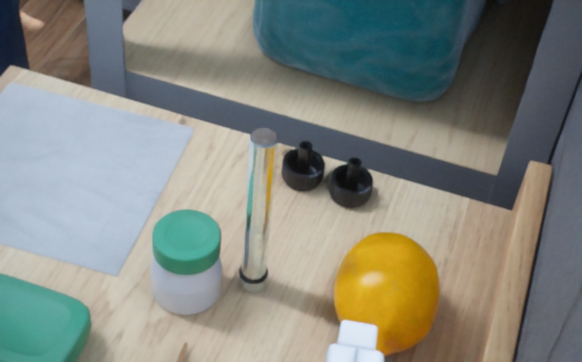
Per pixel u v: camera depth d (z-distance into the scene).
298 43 0.919
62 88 0.880
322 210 0.800
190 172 0.818
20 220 0.764
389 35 0.889
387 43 0.894
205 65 0.951
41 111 0.855
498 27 1.036
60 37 2.367
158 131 0.849
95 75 0.952
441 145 0.897
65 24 2.404
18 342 0.650
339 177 0.816
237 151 0.840
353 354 0.407
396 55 0.898
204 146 0.842
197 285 0.693
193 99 0.935
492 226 0.802
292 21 0.905
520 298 0.674
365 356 0.406
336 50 0.912
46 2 2.461
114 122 0.852
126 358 0.684
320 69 0.936
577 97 0.765
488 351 0.640
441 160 0.885
